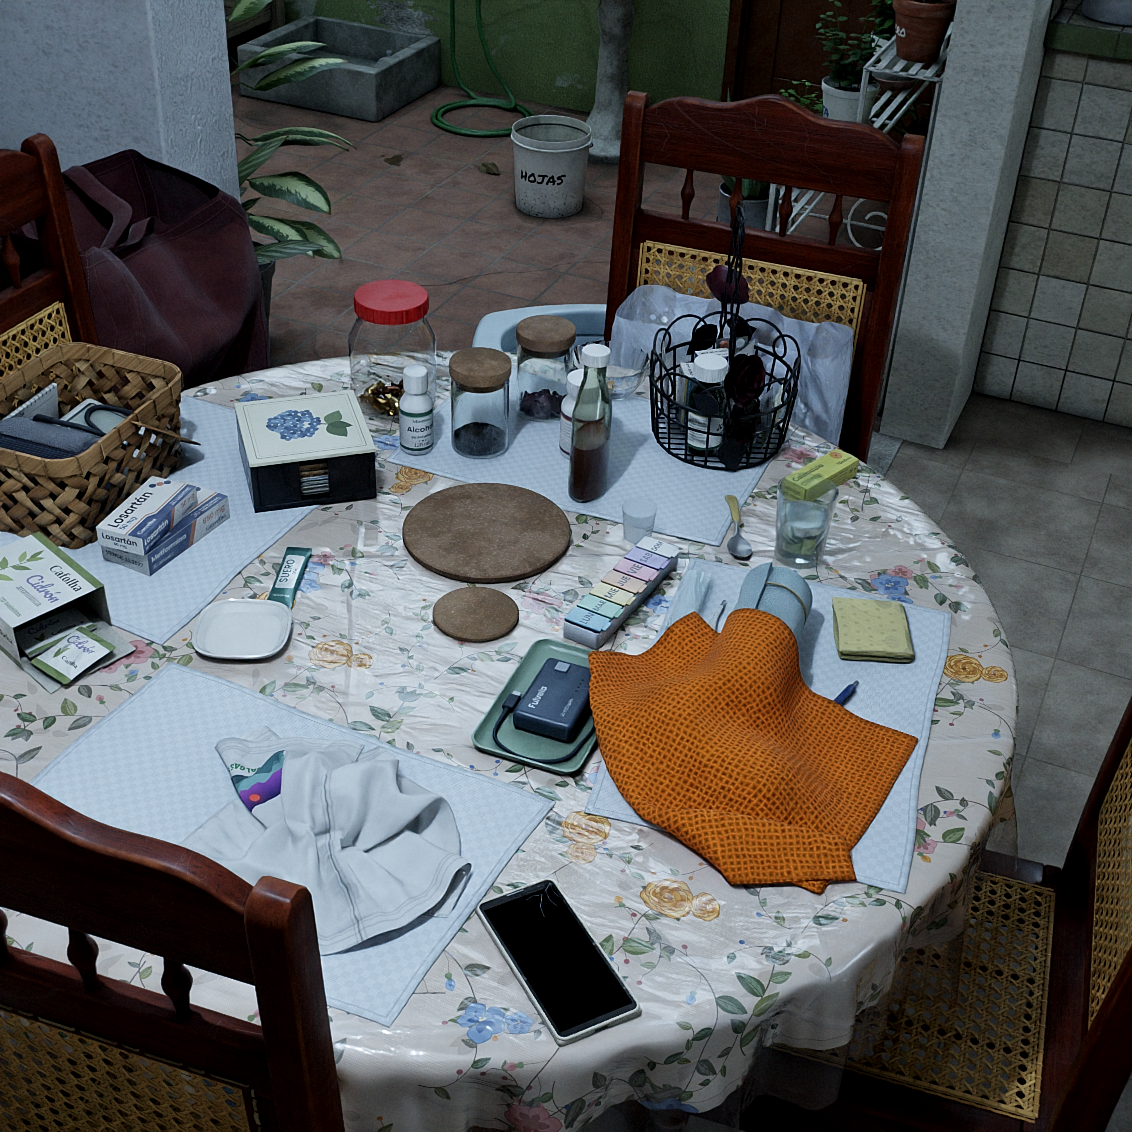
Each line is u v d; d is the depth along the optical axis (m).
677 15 5.015
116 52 2.476
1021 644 2.929
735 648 1.519
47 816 0.938
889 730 1.540
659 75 5.146
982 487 3.391
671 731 1.451
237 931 0.932
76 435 1.741
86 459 1.686
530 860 1.382
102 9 2.444
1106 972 1.458
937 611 1.712
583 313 3.154
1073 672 2.865
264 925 0.908
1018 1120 1.535
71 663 1.557
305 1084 1.001
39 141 1.905
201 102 2.593
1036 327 3.599
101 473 1.728
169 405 1.829
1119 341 3.535
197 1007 1.041
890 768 1.493
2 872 0.982
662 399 2.049
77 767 1.454
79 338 2.039
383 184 4.704
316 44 3.464
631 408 2.063
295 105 5.239
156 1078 1.129
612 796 1.450
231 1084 1.050
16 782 0.946
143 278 2.238
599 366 1.781
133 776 1.448
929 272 3.318
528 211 4.547
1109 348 3.553
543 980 1.259
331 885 1.327
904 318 3.396
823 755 1.504
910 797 1.464
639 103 2.131
